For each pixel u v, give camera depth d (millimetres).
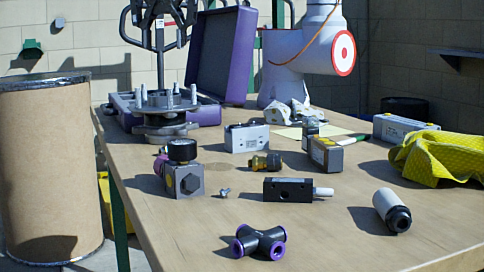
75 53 3438
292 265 435
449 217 529
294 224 531
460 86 3299
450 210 550
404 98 3728
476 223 505
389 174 705
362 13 4271
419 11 3632
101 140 1022
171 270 427
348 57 1219
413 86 3812
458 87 3320
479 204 563
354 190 639
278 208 581
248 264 439
